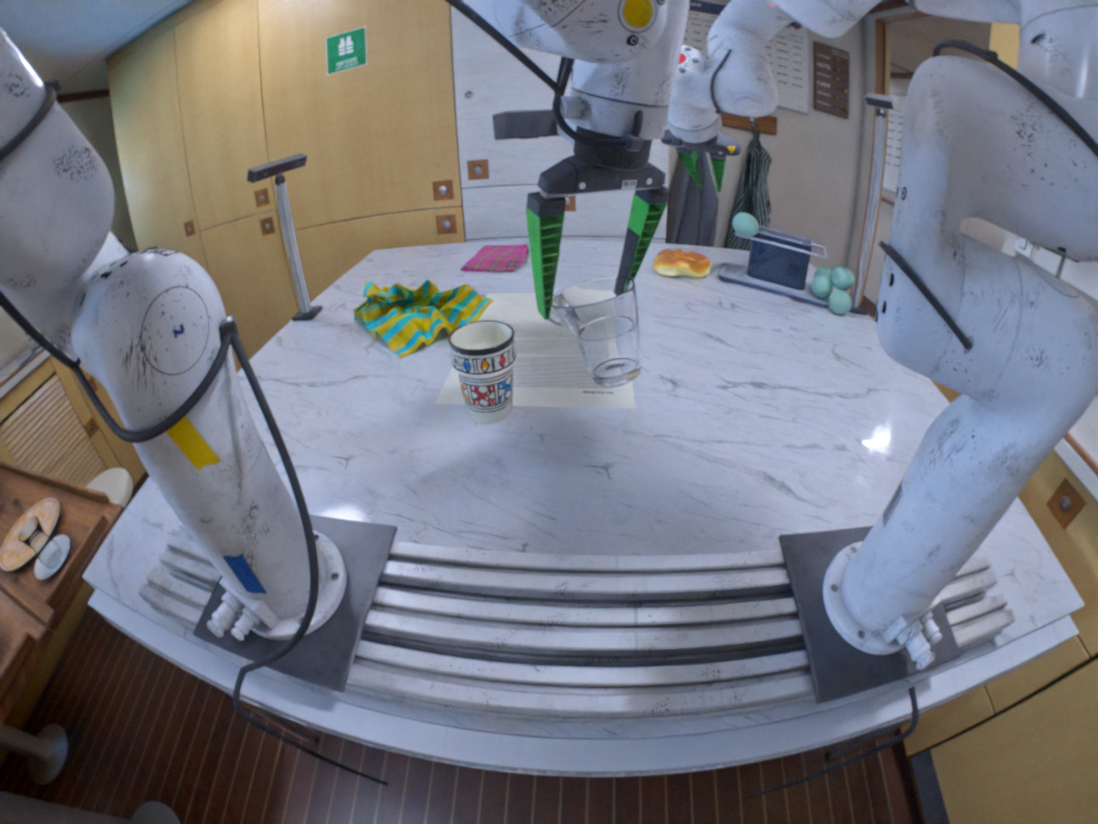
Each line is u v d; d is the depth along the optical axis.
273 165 0.730
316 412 0.656
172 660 0.322
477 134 1.224
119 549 0.403
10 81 0.055
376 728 0.292
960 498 0.188
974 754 0.395
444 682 0.297
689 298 0.956
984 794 0.322
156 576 0.342
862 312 0.914
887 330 0.200
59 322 0.171
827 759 0.719
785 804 0.651
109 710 0.701
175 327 0.179
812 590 0.331
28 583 0.367
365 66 1.063
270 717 0.686
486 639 0.329
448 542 0.460
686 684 0.291
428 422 0.627
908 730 0.199
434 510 0.497
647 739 0.284
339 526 0.417
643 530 0.464
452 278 1.096
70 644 0.831
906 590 0.237
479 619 0.350
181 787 0.600
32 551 0.419
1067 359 0.110
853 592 0.293
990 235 1.470
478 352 0.543
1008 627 0.258
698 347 0.776
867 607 0.273
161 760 0.644
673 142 0.511
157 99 0.991
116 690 0.769
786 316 0.890
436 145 1.246
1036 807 0.213
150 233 1.355
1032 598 0.270
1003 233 1.358
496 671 0.306
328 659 0.298
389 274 1.165
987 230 1.486
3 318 0.852
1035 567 0.301
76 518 0.515
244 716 0.248
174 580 0.343
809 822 0.587
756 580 0.356
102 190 0.124
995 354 0.143
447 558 0.396
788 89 1.395
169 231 1.362
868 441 0.550
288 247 0.866
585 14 0.147
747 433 0.583
